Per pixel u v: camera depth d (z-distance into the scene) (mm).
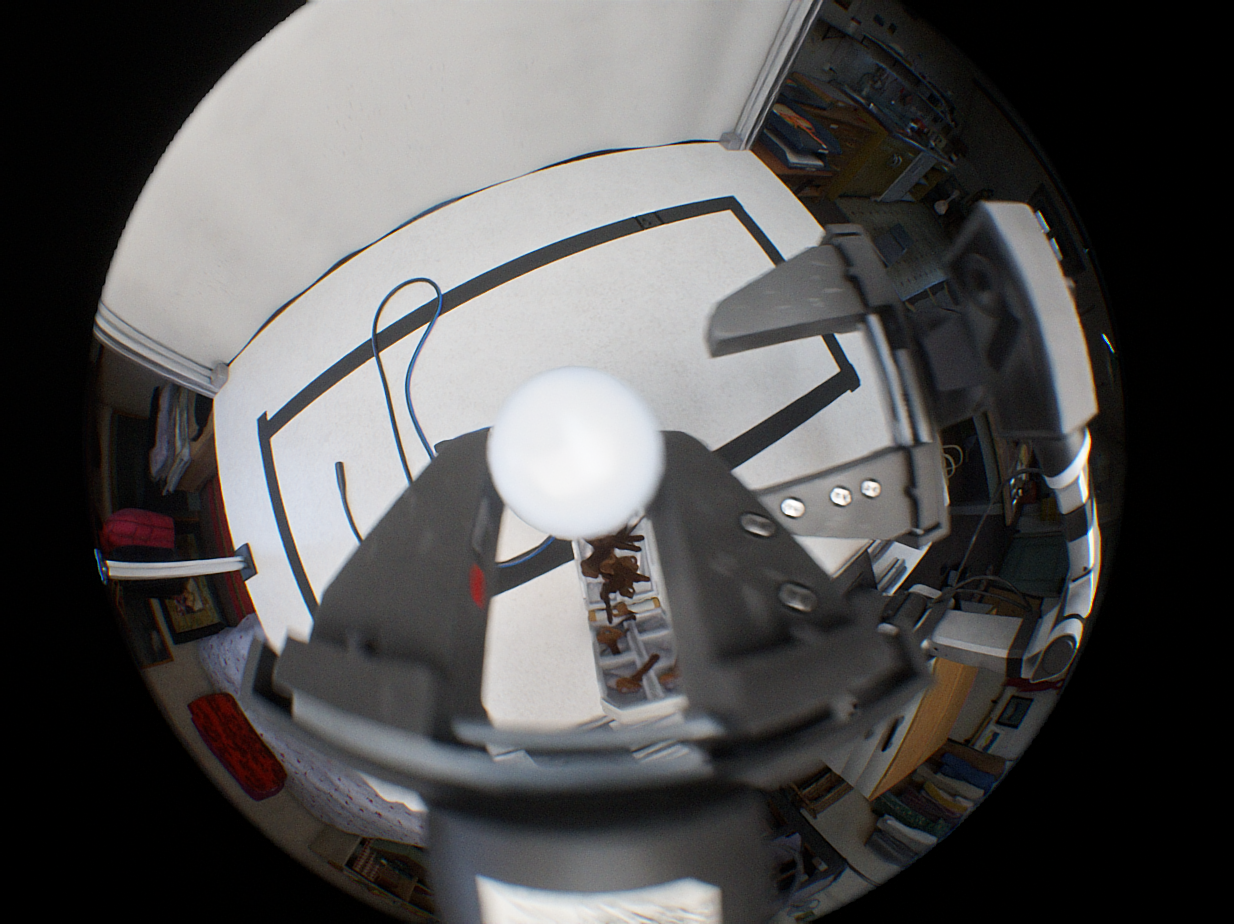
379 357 432
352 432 416
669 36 267
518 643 393
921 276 1807
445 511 75
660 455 90
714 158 562
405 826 557
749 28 238
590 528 81
